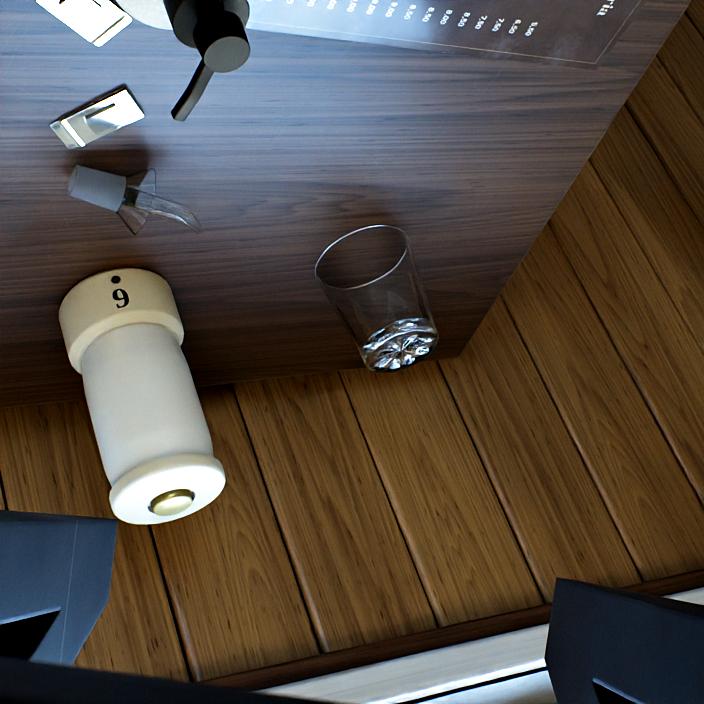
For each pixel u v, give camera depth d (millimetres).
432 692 912
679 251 1368
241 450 1020
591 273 1298
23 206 735
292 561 974
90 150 714
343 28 689
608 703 122
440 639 944
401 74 749
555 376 1187
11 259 772
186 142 736
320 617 946
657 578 1073
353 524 1009
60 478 952
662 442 1177
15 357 862
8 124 676
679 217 1407
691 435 1195
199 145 742
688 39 1661
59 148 704
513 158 862
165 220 791
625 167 1434
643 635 112
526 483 1093
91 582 135
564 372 1194
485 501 1067
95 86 674
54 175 721
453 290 986
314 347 988
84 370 798
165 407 760
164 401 762
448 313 1015
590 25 758
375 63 733
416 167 833
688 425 1203
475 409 1129
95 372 783
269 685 877
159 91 693
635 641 114
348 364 1030
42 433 971
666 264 1347
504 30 735
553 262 1290
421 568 1005
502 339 1196
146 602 910
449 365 1153
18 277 789
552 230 1328
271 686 877
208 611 921
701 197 1445
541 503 1085
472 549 1032
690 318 1303
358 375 1111
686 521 1125
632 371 1227
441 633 948
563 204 1356
